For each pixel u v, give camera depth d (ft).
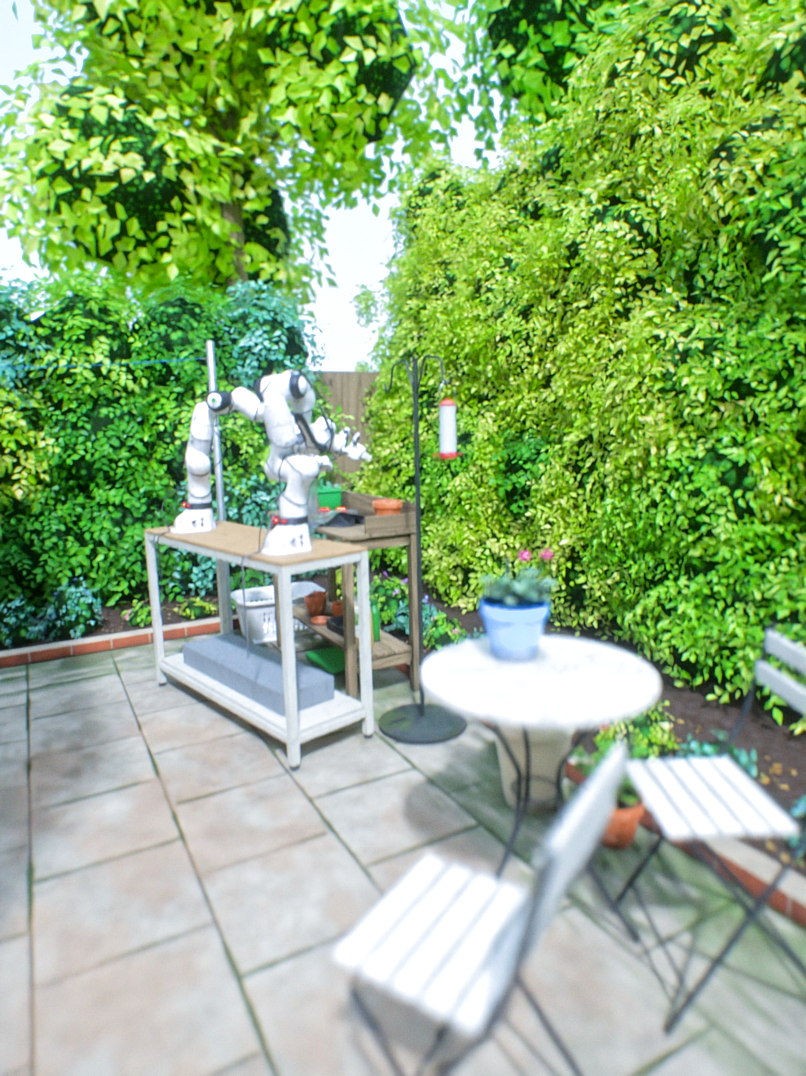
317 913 6.250
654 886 6.495
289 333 18.646
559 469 13.879
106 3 21.788
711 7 12.130
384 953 3.769
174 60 24.511
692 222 12.204
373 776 8.650
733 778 5.491
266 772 8.816
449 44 26.389
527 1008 5.187
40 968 5.689
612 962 5.605
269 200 28.041
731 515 10.134
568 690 5.327
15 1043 4.997
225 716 10.551
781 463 10.293
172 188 25.226
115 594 16.272
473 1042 3.137
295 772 8.797
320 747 9.462
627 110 13.629
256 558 8.808
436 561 16.108
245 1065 4.781
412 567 10.993
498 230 16.946
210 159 25.194
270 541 9.015
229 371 18.113
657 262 12.806
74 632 14.117
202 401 17.185
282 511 9.144
